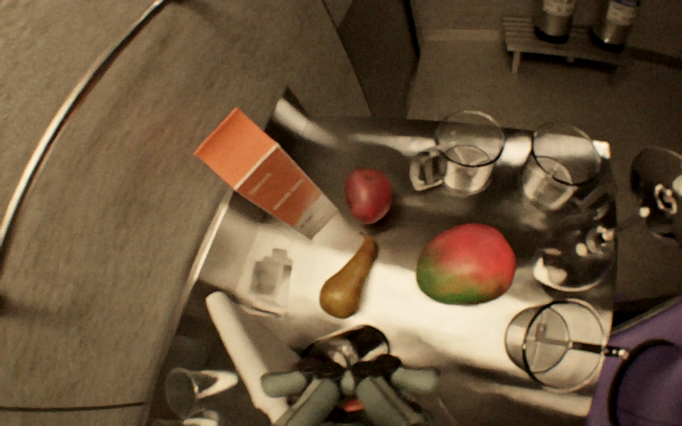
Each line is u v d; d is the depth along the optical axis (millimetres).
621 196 729
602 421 149
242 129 266
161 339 363
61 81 198
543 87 1120
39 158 157
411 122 439
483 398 224
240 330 189
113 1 215
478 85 1335
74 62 204
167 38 293
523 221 290
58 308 224
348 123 504
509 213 304
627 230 671
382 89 1123
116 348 294
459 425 220
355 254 352
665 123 642
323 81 643
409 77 1542
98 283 272
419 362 281
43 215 207
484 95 1291
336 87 705
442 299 252
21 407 158
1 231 134
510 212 303
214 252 406
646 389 109
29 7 139
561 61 1105
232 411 351
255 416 333
